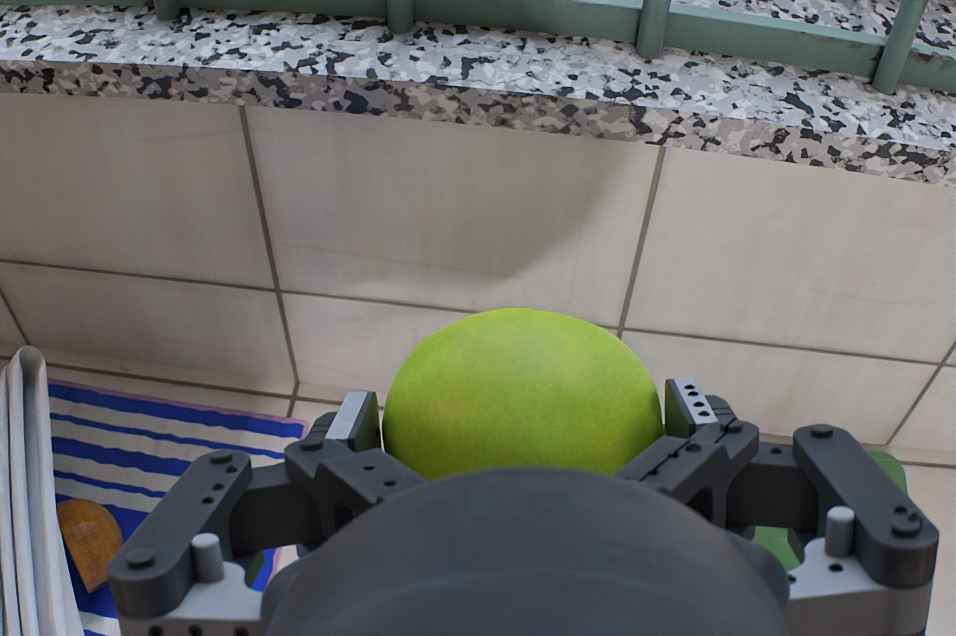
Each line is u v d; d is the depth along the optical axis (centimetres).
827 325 55.5
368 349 63.0
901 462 64.4
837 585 15.3
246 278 58.6
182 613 15.7
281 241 55.5
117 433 64.4
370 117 47.2
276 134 48.8
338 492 18.3
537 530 10.8
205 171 51.5
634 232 51.4
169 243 56.8
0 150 51.8
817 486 18.3
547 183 49.4
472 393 23.1
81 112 48.8
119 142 50.4
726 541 12.5
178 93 44.9
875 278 51.7
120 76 44.3
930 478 63.7
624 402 23.3
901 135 42.0
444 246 54.2
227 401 66.2
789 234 50.0
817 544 16.8
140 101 47.8
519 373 23.0
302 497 20.6
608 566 10.1
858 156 42.8
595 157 47.5
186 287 60.1
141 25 45.2
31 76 44.7
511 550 10.4
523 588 9.5
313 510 20.7
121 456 63.4
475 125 46.8
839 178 46.3
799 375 59.7
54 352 68.1
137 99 47.7
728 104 42.6
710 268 52.9
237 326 62.8
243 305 60.8
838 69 44.3
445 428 23.2
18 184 54.0
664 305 55.9
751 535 20.7
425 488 12.6
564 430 22.5
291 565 16.0
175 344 65.4
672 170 47.5
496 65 43.7
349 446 21.8
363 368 64.9
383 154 49.1
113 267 59.3
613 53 44.4
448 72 43.3
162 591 15.6
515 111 43.6
